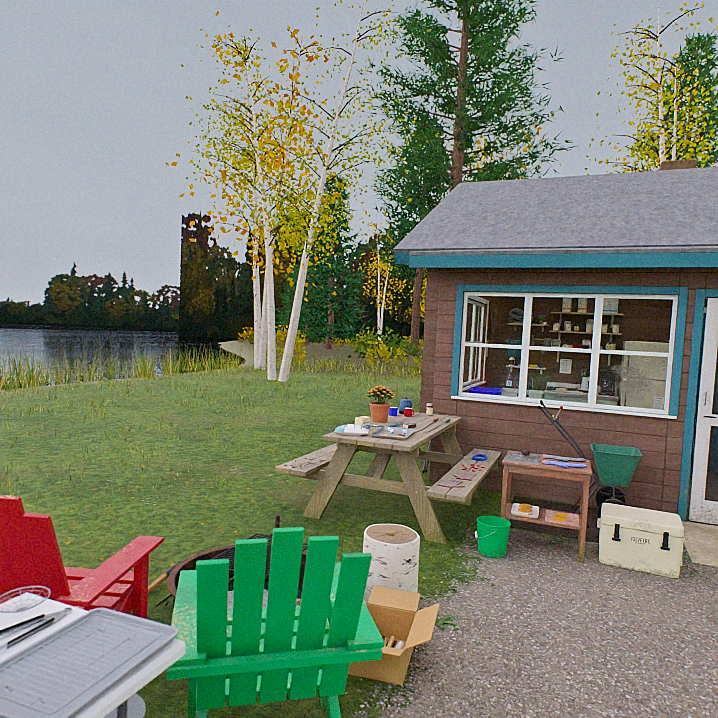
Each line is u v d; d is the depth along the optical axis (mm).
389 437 4400
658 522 3913
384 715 2341
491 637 2984
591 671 2728
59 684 1298
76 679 1318
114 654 1420
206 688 1801
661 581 3806
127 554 2420
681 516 5141
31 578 2032
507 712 2399
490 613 3240
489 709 2412
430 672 2650
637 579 3817
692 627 3209
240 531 4331
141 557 2404
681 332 5083
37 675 1327
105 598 2415
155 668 1395
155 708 2321
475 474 4641
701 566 4105
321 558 1675
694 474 5107
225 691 1879
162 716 2276
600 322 5382
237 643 1751
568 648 2919
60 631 1481
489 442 5796
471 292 5842
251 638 1754
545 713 2406
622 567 3995
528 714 2391
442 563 3910
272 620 1748
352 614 1782
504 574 3782
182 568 3108
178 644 1484
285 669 1846
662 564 3883
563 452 5523
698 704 2527
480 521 4212
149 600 3204
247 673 1815
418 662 2725
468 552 4132
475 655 2809
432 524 4312
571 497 5511
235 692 1840
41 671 1342
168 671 1663
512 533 4581
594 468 5420
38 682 1302
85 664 1375
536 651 2874
